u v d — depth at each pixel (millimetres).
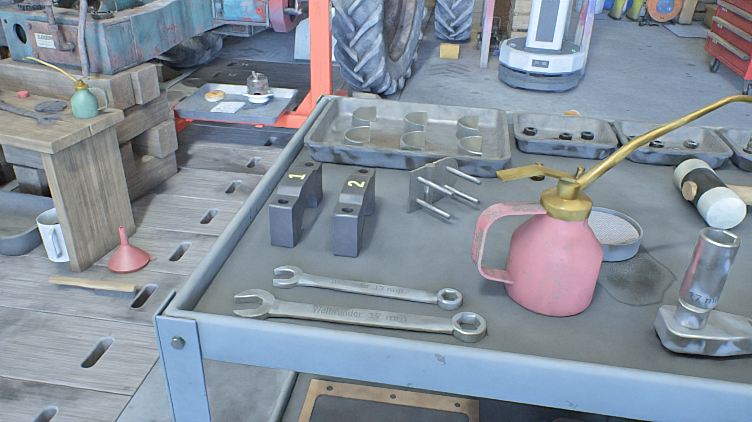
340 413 842
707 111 463
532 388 435
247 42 4586
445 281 536
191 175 2543
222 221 2213
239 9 2380
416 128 810
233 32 3078
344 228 550
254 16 2387
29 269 1916
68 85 2128
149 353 1597
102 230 1961
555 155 792
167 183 2472
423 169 631
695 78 4049
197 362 473
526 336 474
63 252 1939
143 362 1567
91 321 1704
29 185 2316
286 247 577
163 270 1931
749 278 554
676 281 546
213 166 2628
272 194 673
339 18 2975
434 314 494
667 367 448
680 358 457
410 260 564
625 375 418
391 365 446
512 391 439
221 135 2942
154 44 2265
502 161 702
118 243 2048
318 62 2557
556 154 786
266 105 2786
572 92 3707
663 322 461
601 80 3952
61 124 1778
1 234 2086
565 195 471
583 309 500
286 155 731
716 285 427
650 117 3342
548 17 3499
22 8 2134
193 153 2744
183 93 3486
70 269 1922
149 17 2213
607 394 426
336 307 490
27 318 1708
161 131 2352
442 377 444
